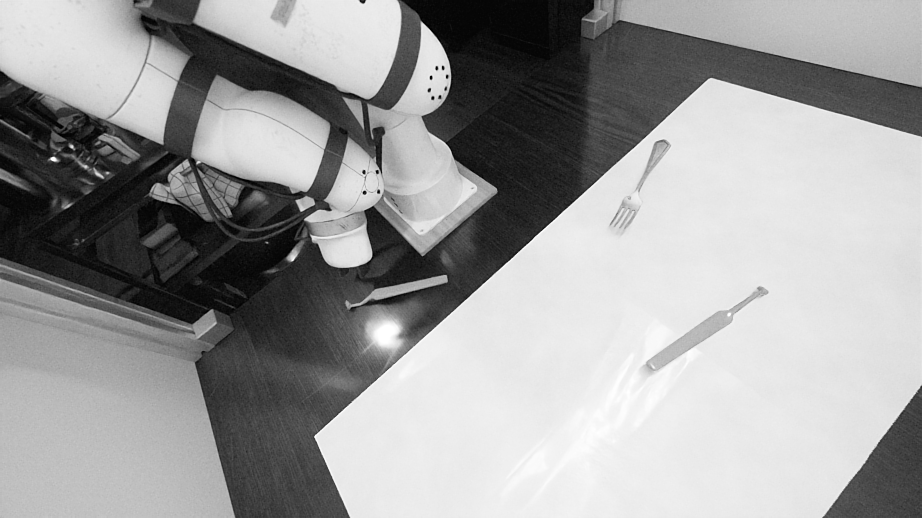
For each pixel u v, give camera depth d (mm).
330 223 414
